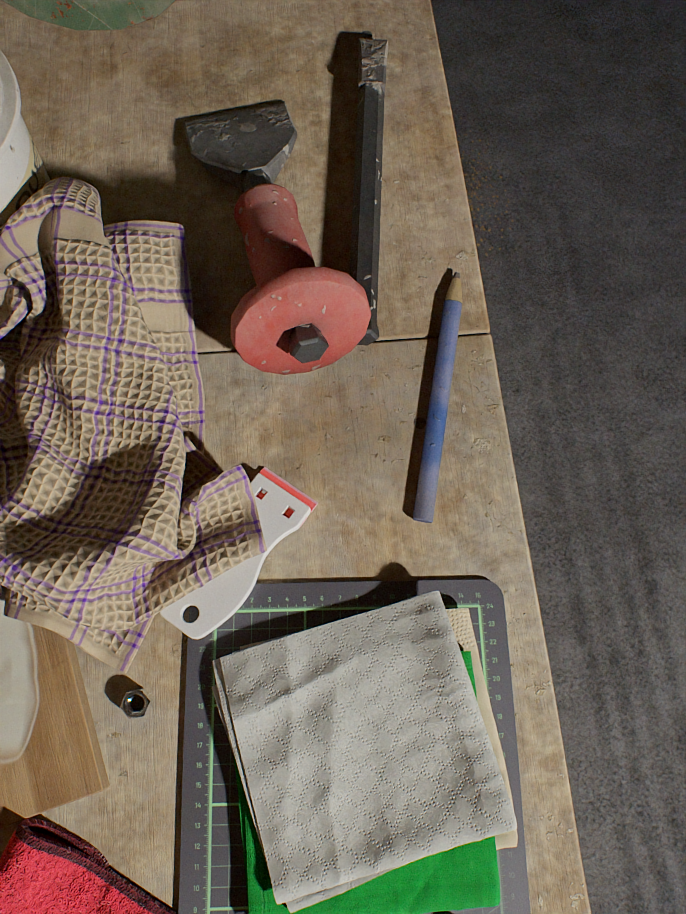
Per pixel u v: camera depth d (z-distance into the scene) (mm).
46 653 352
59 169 453
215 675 355
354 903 324
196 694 358
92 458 370
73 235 362
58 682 348
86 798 343
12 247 362
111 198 448
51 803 331
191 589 358
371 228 429
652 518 1332
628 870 1146
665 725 1218
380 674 353
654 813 1174
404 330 429
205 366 416
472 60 1655
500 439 410
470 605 377
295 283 343
